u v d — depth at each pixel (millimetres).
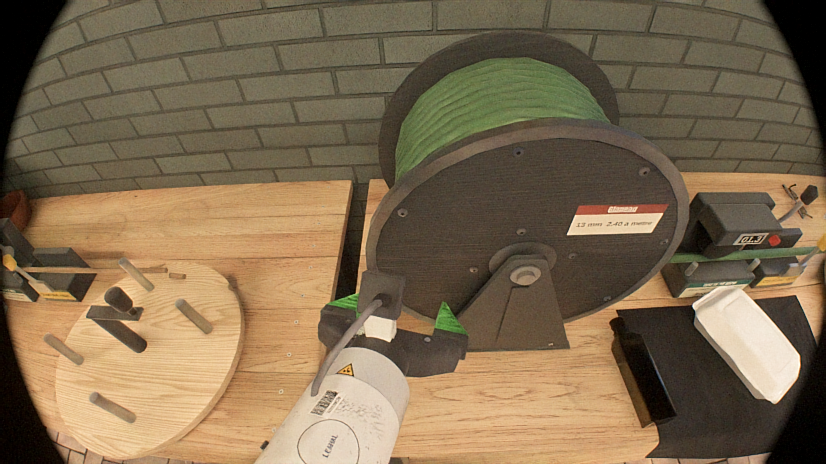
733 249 635
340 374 260
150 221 918
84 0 604
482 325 581
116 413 501
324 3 658
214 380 585
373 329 315
